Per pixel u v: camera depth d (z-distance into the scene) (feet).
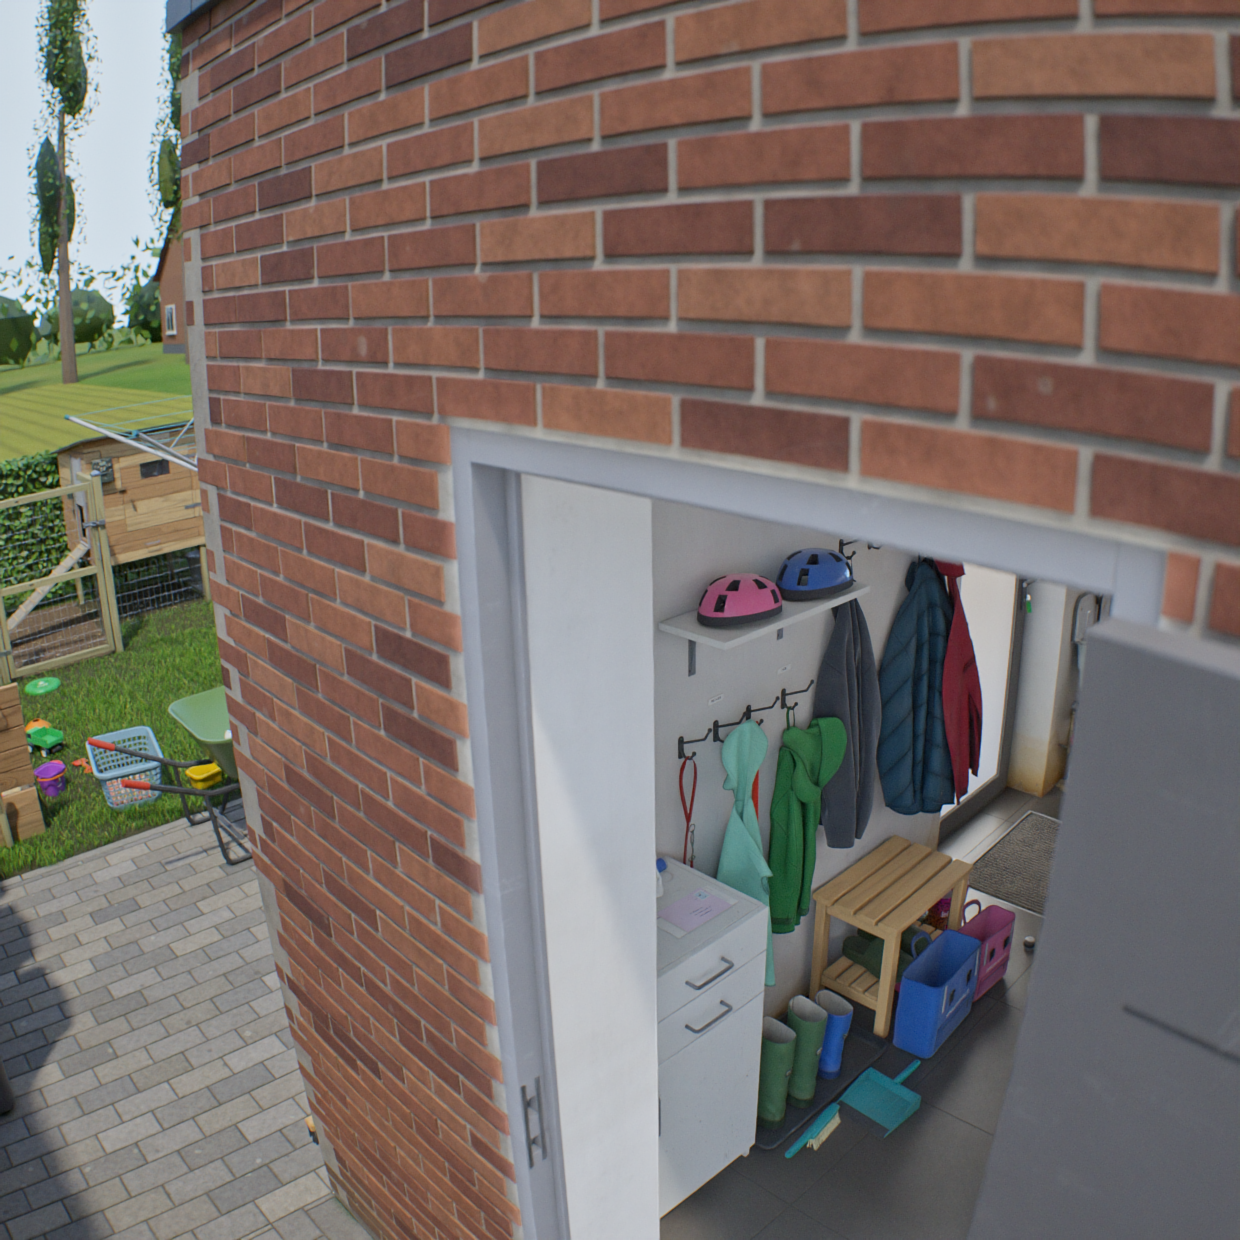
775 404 3.200
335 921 6.718
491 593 4.650
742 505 3.387
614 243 3.524
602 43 3.343
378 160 4.461
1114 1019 2.417
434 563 4.779
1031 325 2.519
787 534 9.597
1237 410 2.165
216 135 5.704
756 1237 8.298
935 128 2.564
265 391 5.745
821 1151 9.294
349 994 6.859
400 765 5.449
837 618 10.217
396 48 4.225
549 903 5.494
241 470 6.221
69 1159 8.599
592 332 3.691
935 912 12.304
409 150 4.281
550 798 5.350
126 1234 7.813
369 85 4.405
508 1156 5.729
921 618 11.152
